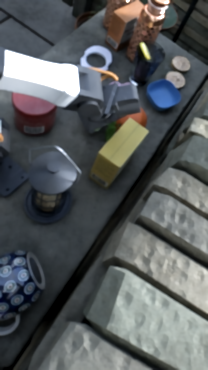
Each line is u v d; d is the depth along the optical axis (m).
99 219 0.800
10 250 0.690
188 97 1.127
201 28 1.834
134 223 0.620
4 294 0.561
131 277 0.486
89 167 0.858
